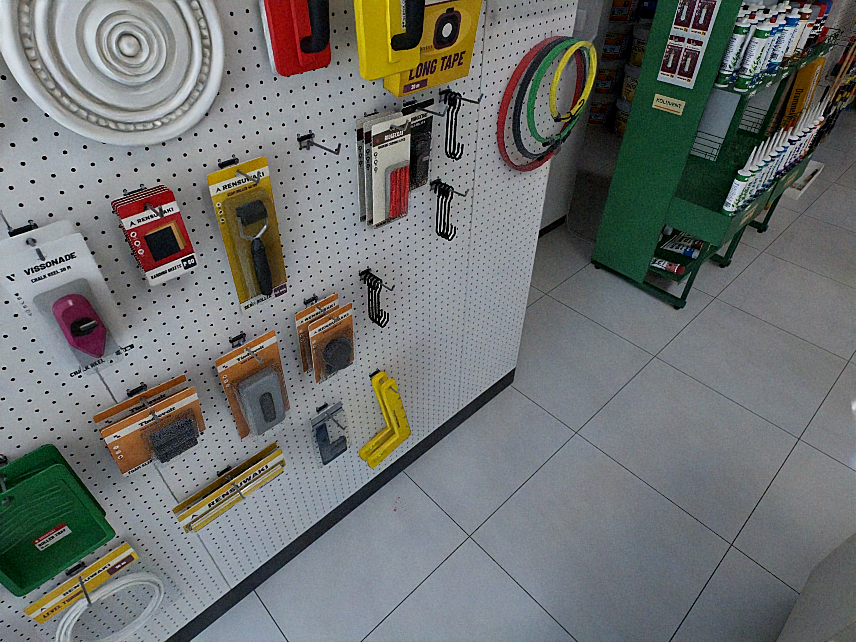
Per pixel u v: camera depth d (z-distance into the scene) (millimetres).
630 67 3827
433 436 1933
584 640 1492
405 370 1566
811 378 2237
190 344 988
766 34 1848
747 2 2224
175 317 938
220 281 966
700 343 2394
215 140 831
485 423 2056
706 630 1512
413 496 1823
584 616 1539
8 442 840
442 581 1612
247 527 1404
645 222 2476
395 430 1547
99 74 657
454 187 1301
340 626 1517
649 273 2789
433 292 1465
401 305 1391
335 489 1627
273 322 1106
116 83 674
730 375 2248
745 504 1804
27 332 778
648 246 2522
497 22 1127
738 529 1738
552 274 2780
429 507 1793
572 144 2758
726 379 2231
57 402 863
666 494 1832
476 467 1910
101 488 1010
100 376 900
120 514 1075
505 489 1844
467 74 1072
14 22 572
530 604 1563
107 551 1101
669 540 1709
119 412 928
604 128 4243
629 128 2322
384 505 1798
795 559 1665
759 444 1987
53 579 1038
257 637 1496
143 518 1125
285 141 917
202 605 1438
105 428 927
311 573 1628
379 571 1633
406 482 1864
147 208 775
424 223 1290
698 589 1596
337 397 1396
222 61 739
